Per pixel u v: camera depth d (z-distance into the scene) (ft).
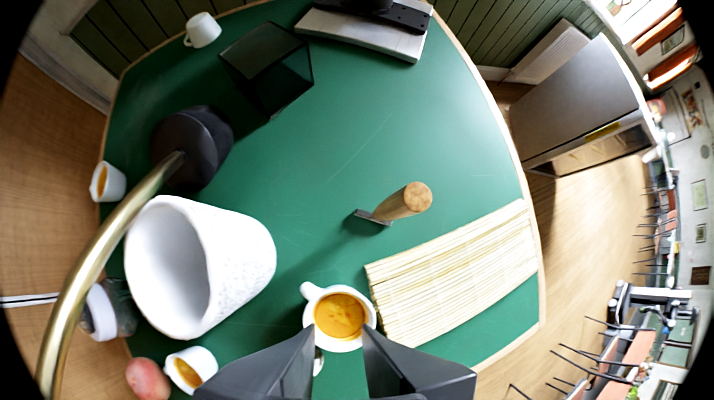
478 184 0.825
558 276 3.227
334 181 0.771
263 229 0.679
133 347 0.514
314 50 0.866
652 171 5.118
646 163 5.731
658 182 4.578
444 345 0.701
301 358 0.217
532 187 3.467
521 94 3.897
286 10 0.915
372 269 0.698
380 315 0.696
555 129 2.449
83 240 0.797
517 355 2.861
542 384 2.725
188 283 0.485
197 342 0.603
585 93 1.675
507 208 0.795
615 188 4.078
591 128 1.699
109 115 0.705
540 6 1.538
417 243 0.761
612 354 1.548
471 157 0.843
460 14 2.013
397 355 0.206
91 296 0.232
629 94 0.886
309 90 0.825
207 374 0.482
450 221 0.787
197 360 0.493
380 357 0.220
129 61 1.105
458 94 0.896
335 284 0.712
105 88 0.998
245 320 0.653
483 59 3.101
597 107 1.511
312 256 0.721
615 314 2.804
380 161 0.799
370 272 0.694
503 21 2.055
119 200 0.636
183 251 0.512
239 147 0.758
